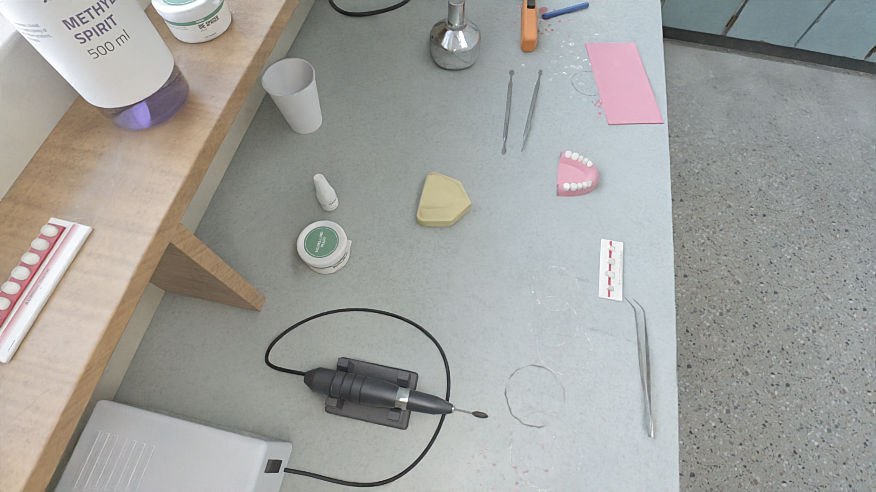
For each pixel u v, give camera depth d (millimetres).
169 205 305
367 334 484
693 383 1228
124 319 280
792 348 1271
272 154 593
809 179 1543
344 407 439
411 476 422
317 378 413
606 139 606
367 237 537
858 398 1206
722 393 1216
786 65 1805
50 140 331
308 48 687
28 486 228
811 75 1781
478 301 501
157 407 448
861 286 1359
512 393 456
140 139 331
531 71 664
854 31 1593
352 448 433
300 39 696
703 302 1336
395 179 575
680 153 1591
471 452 431
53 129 336
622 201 561
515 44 691
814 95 1729
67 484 341
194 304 498
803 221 1465
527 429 441
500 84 652
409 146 600
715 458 1141
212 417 444
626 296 504
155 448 354
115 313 271
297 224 545
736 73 1779
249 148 598
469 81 654
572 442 435
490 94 643
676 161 1574
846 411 1190
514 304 500
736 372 1241
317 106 583
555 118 623
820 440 1158
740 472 1125
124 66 283
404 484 418
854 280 1368
